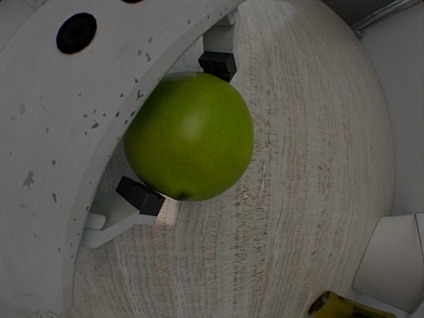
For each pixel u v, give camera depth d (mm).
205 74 75
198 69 132
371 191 210
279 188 144
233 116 65
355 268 196
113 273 99
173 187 68
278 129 148
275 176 143
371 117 237
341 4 391
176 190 69
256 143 141
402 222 143
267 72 152
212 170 65
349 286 195
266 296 133
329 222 163
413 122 204
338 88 195
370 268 163
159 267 111
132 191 66
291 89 159
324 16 261
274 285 137
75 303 74
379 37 240
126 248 105
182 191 69
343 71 214
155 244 112
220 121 61
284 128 151
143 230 111
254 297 129
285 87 157
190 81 64
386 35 185
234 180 76
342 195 173
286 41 171
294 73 165
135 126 61
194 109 58
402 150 279
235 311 123
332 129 175
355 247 189
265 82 150
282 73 159
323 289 162
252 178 137
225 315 119
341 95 195
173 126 57
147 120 59
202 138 60
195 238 121
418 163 188
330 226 164
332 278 168
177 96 59
